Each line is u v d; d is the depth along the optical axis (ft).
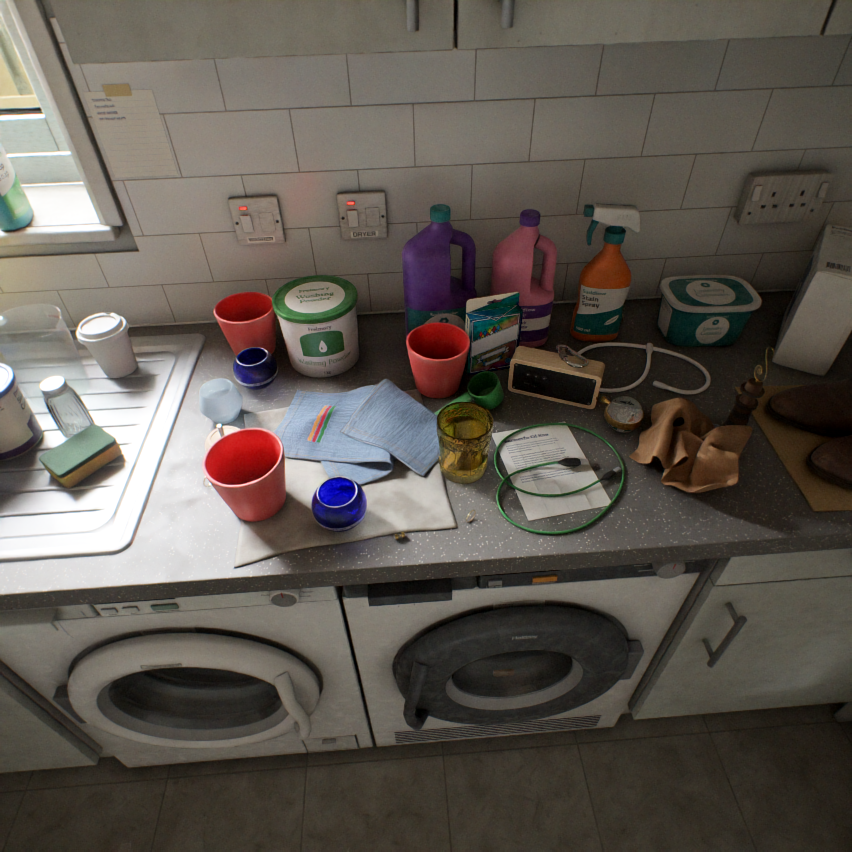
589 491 2.766
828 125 3.311
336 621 3.228
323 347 3.282
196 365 3.553
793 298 3.586
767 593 3.156
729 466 2.632
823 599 3.250
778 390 3.262
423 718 3.721
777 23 2.033
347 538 2.592
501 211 3.521
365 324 3.844
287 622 3.198
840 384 3.020
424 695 3.630
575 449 2.969
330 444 2.993
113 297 3.729
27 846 4.262
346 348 3.375
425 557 2.517
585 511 2.682
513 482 2.816
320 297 3.297
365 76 2.979
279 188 3.334
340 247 3.606
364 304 3.895
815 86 3.164
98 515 2.737
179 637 3.127
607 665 3.521
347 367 3.468
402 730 4.450
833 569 3.030
